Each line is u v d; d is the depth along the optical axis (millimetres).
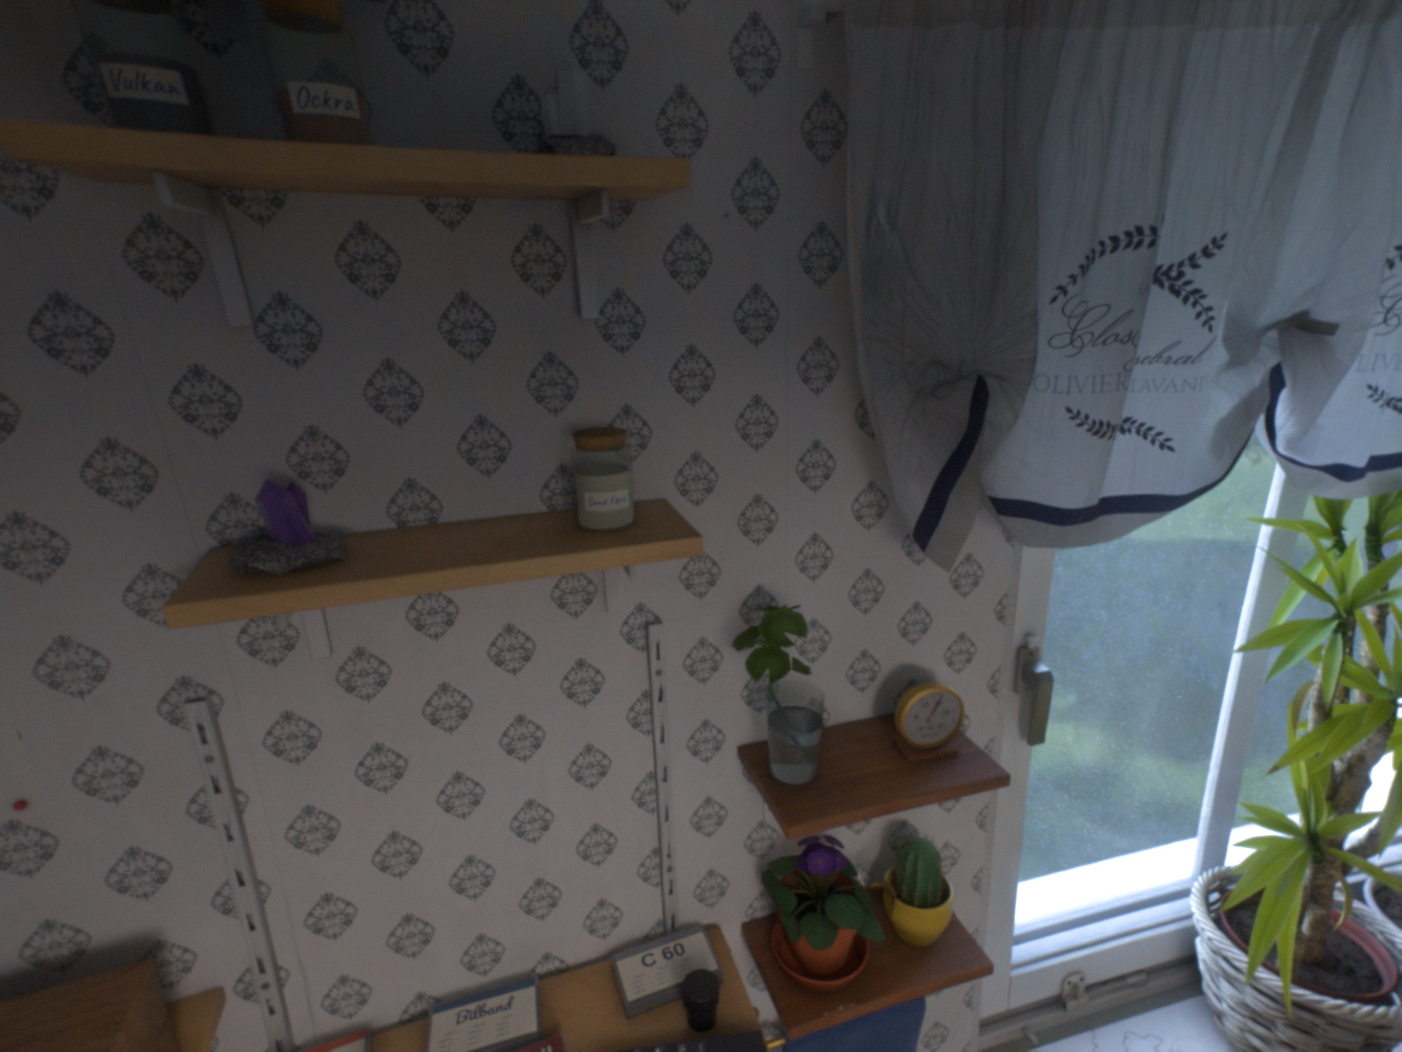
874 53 668
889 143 711
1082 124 736
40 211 573
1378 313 904
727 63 674
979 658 977
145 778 711
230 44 575
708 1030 837
